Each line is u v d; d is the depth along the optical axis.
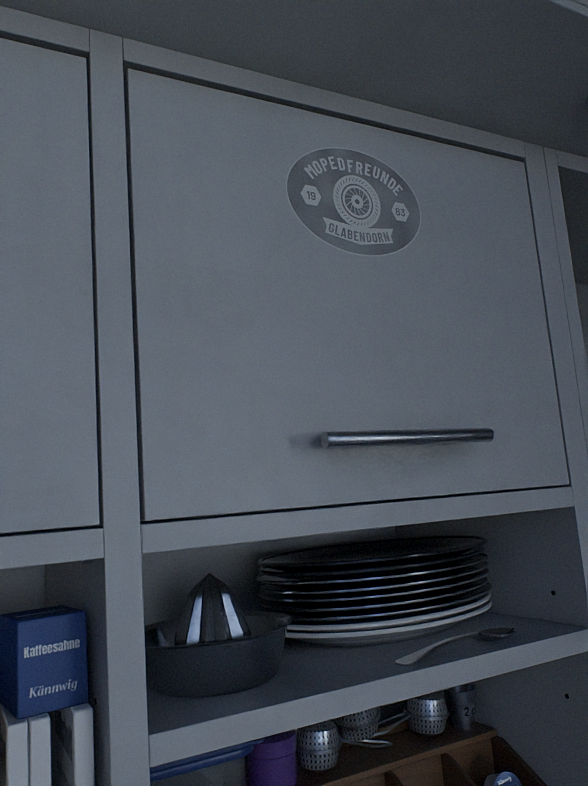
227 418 0.476
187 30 0.489
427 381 0.569
